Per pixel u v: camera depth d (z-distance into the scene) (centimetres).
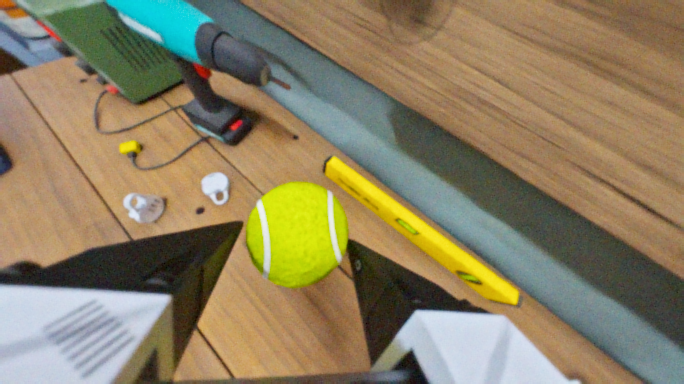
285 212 8.5
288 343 24.8
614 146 12.0
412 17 14.4
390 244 32.5
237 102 43.8
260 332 24.9
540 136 14.1
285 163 37.6
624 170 12.4
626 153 11.8
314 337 25.4
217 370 22.8
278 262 8.1
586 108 11.7
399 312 6.2
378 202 30.9
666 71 9.2
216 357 23.4
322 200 9.5
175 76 41.8
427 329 5.1
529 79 12.5
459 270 29.3
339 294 28.1
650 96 9.9
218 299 26.0
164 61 38.5
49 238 27.0
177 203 31.4
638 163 11.8
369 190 31.4
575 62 10.8
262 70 20.1
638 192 12.6
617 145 11.9
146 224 29.4
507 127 15.1
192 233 7.2
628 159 11.9
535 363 5.1
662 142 10.7
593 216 15.3
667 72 9.2
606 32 9.5
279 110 44.2
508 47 12.1
